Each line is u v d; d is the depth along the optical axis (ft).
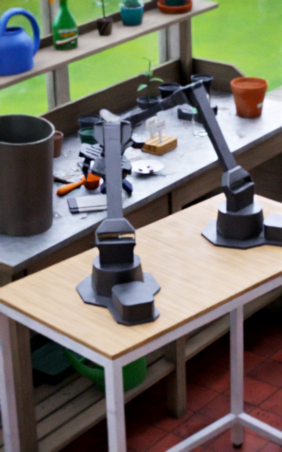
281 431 13.818
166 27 15.662
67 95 14.374
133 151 13.603
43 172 11.370
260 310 16.400
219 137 11.176
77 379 13.608
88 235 12.049
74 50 13.383
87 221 11.931
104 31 13.815
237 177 11.174
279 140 14.517
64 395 13.316
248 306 15.004
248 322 16.114
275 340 15.665
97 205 12.172
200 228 11.533
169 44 15.738
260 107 14.444
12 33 12.538
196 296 10.300
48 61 13.044
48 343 14.307
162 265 10.852
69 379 13.611
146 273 10.654
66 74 14.275
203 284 10.494
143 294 9.979
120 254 10.267
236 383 13.169
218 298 10.254
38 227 11.642
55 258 11.732
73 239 11.693
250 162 14.124
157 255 11.039
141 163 13.142
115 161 10.395
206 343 14.247
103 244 10.227
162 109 11.371
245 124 14.266
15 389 11.824
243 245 11.096
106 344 9.624
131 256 10.276
